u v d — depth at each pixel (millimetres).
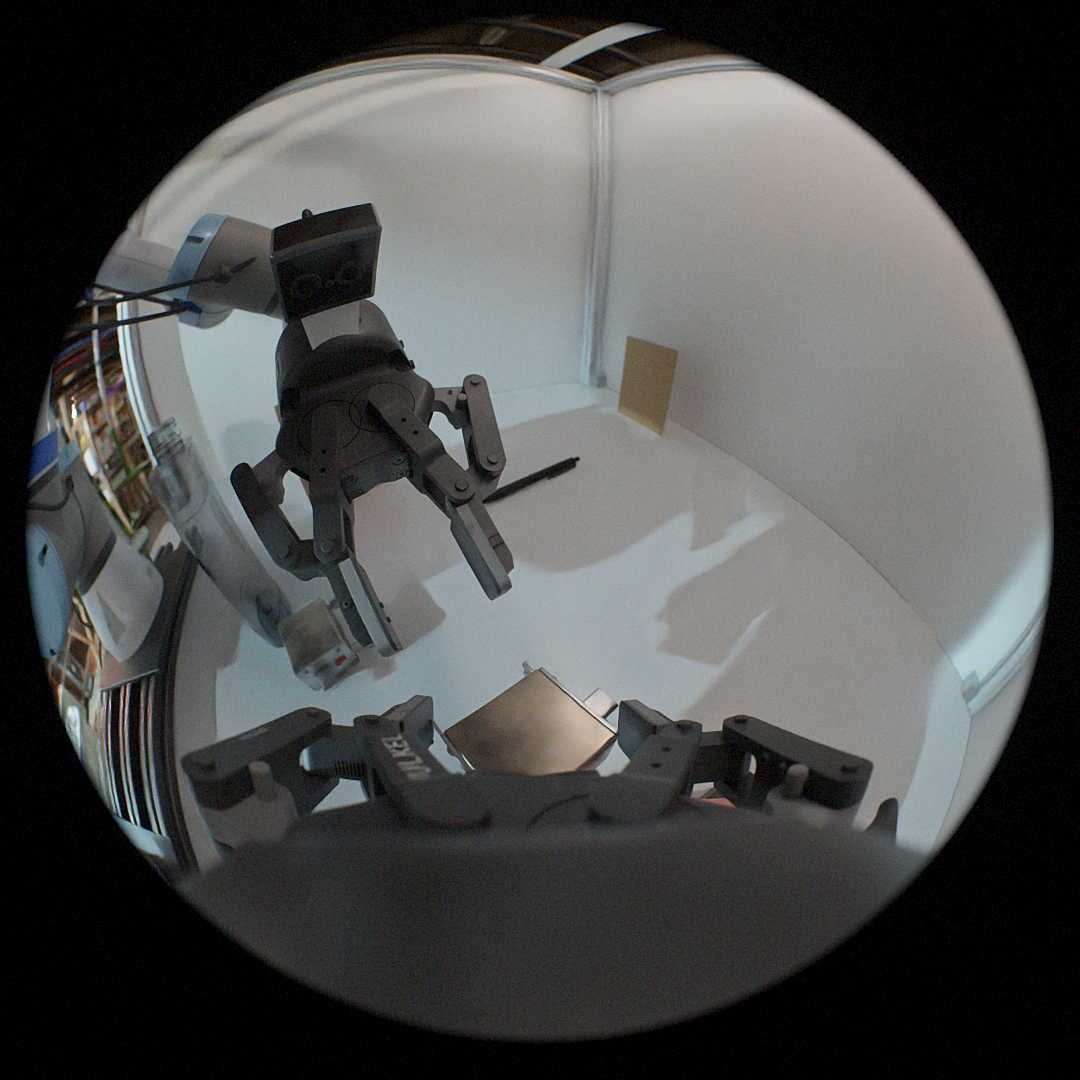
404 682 188
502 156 281
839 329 212
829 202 107
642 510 330
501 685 192
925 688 124
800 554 282
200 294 75
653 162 264
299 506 328
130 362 129
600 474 380
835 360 238
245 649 183
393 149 199
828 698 160
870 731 124
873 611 214
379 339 122
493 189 329
